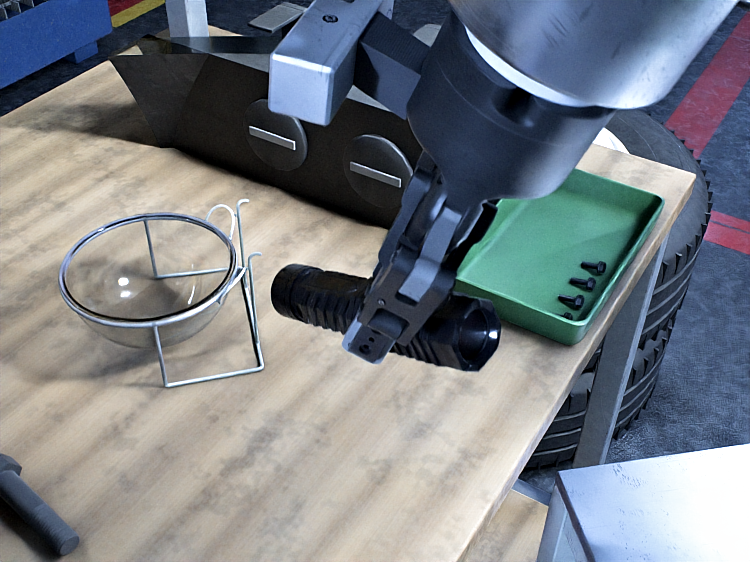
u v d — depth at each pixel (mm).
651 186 1034
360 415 763
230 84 968
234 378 794
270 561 655
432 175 383
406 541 670
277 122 952
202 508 689
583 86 301
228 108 991
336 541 669
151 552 659
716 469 927
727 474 922
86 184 1018
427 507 693
